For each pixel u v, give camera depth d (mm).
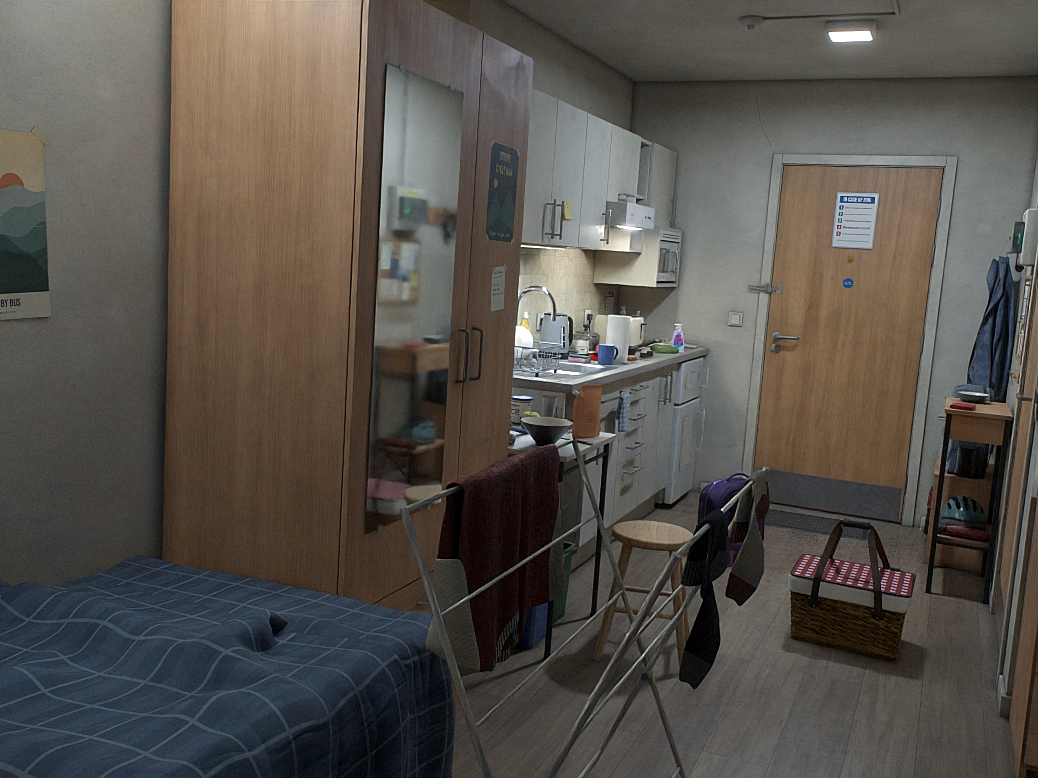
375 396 2605
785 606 4278
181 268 2692
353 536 2591
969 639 4044
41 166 2341
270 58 2515
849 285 5805
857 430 5862
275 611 2343
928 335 5648
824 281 5859
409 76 2585
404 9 2536
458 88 2841
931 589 4653
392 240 2597
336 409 2534
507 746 2916
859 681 3552
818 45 4900
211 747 1638
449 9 2957
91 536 2603
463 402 3095
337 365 2520
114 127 2524
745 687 3433
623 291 6355
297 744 1768
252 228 2586
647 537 3558
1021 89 5371
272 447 2626
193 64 2613
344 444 2535
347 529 2561
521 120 3255
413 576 2921
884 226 5702
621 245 5547
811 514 5914
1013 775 2965
